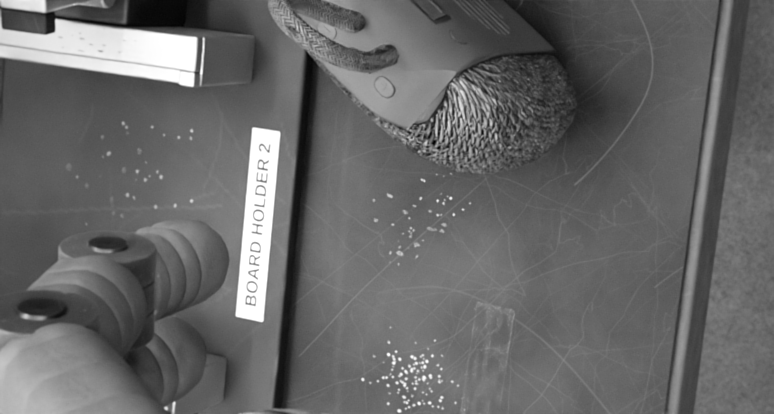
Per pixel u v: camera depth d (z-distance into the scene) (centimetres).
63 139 59.7
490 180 53.9
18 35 54.9
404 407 56.1
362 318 56.4
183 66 52.4
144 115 58.1
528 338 54.0
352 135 55.8
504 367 54.4
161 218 58.3
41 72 59.7
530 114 45.7
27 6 50.3
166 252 23.1
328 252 56.6
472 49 44.5
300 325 57.4
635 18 51.3
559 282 53.3
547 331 53.7
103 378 18.1
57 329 19.4
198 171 57.5
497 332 54.4
